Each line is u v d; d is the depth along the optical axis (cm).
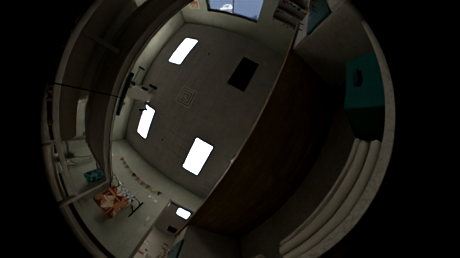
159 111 252.4
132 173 184.1
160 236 284.6
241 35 217.2
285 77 42.3
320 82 40.3
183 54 231.8
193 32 221.9
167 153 262.8
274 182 48.1
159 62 237.6
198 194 271.7
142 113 254.9
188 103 245.4
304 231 10.0
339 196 7.9
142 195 151.9
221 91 239.4
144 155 270.3
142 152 269.8
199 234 48.9
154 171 254.9
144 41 37.0
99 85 42.8
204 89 240.7
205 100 243.3
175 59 234.3
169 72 240.1
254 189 49.1
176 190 241.9
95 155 51.9
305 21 24.7
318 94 41.5
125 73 40.0
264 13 107.8
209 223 54.2
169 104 249.0
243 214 51.6
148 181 203.8
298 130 44.7
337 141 32.9
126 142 263.1
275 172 47.5
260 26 153.0
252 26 164.8
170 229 315.8
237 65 228.8
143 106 254.0
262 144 46.4
